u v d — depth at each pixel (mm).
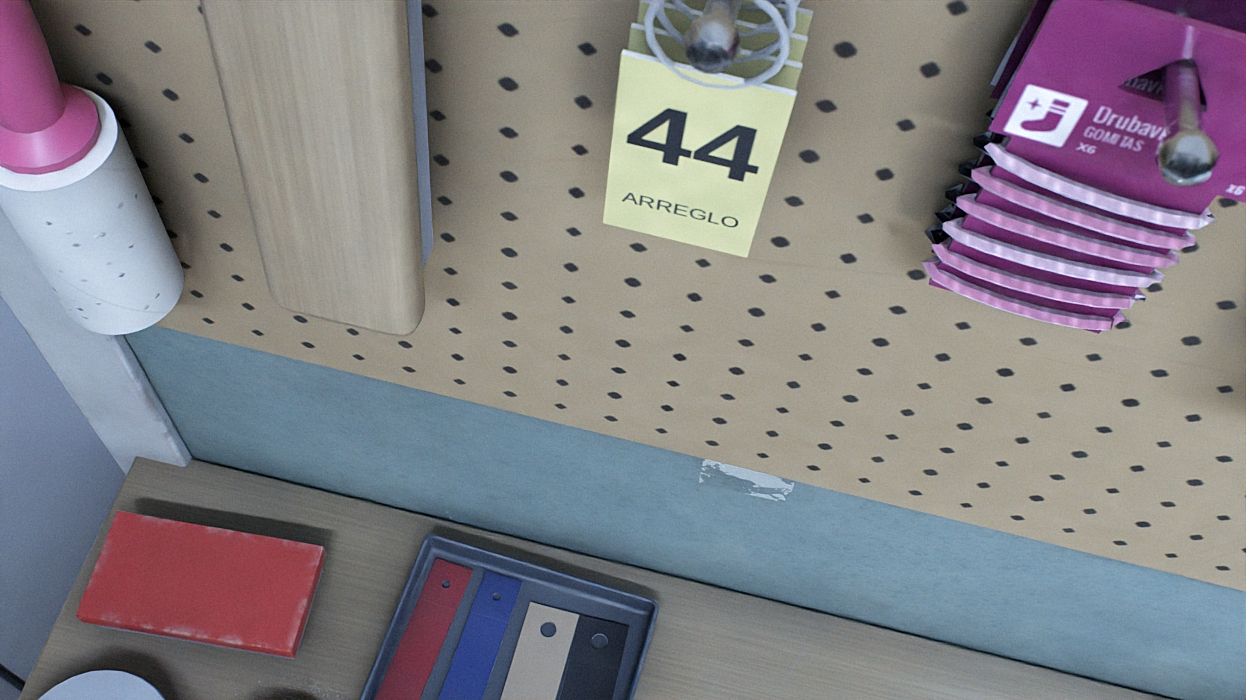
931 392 511
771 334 499
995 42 342
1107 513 569
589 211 453
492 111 416
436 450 724
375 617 779
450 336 560
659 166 347
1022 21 334
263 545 759
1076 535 596
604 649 778
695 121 328
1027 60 307
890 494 602
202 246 539
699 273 473
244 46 336
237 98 354
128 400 734
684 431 592
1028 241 366
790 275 461
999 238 368
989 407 511
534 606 786
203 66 429
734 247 373
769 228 438
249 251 533
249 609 740
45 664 745
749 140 330
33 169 415
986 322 459
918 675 796
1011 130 327
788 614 807
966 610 759
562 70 391
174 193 506
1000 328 460
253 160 375
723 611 804
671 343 523
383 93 341
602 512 751
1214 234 390
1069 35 297
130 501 799
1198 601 674
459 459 728
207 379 707
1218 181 323
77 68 446
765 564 766
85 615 728
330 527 804
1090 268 363
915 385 509
